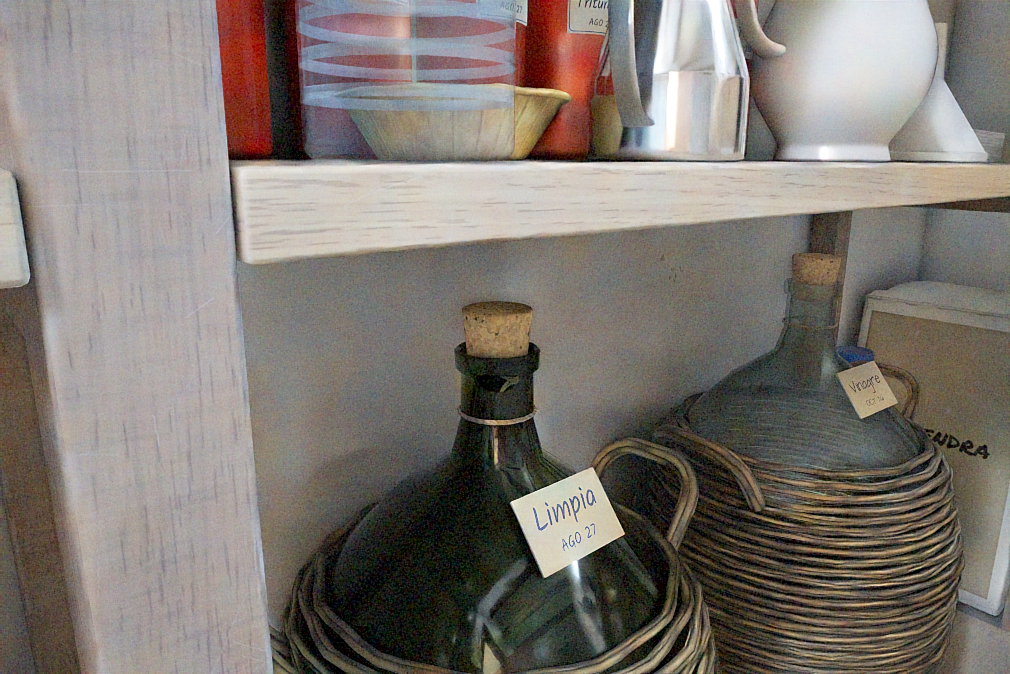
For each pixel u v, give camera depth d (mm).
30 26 128
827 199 323
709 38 347
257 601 180
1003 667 836
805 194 310
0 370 397
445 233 193
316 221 169
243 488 172
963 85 1228
